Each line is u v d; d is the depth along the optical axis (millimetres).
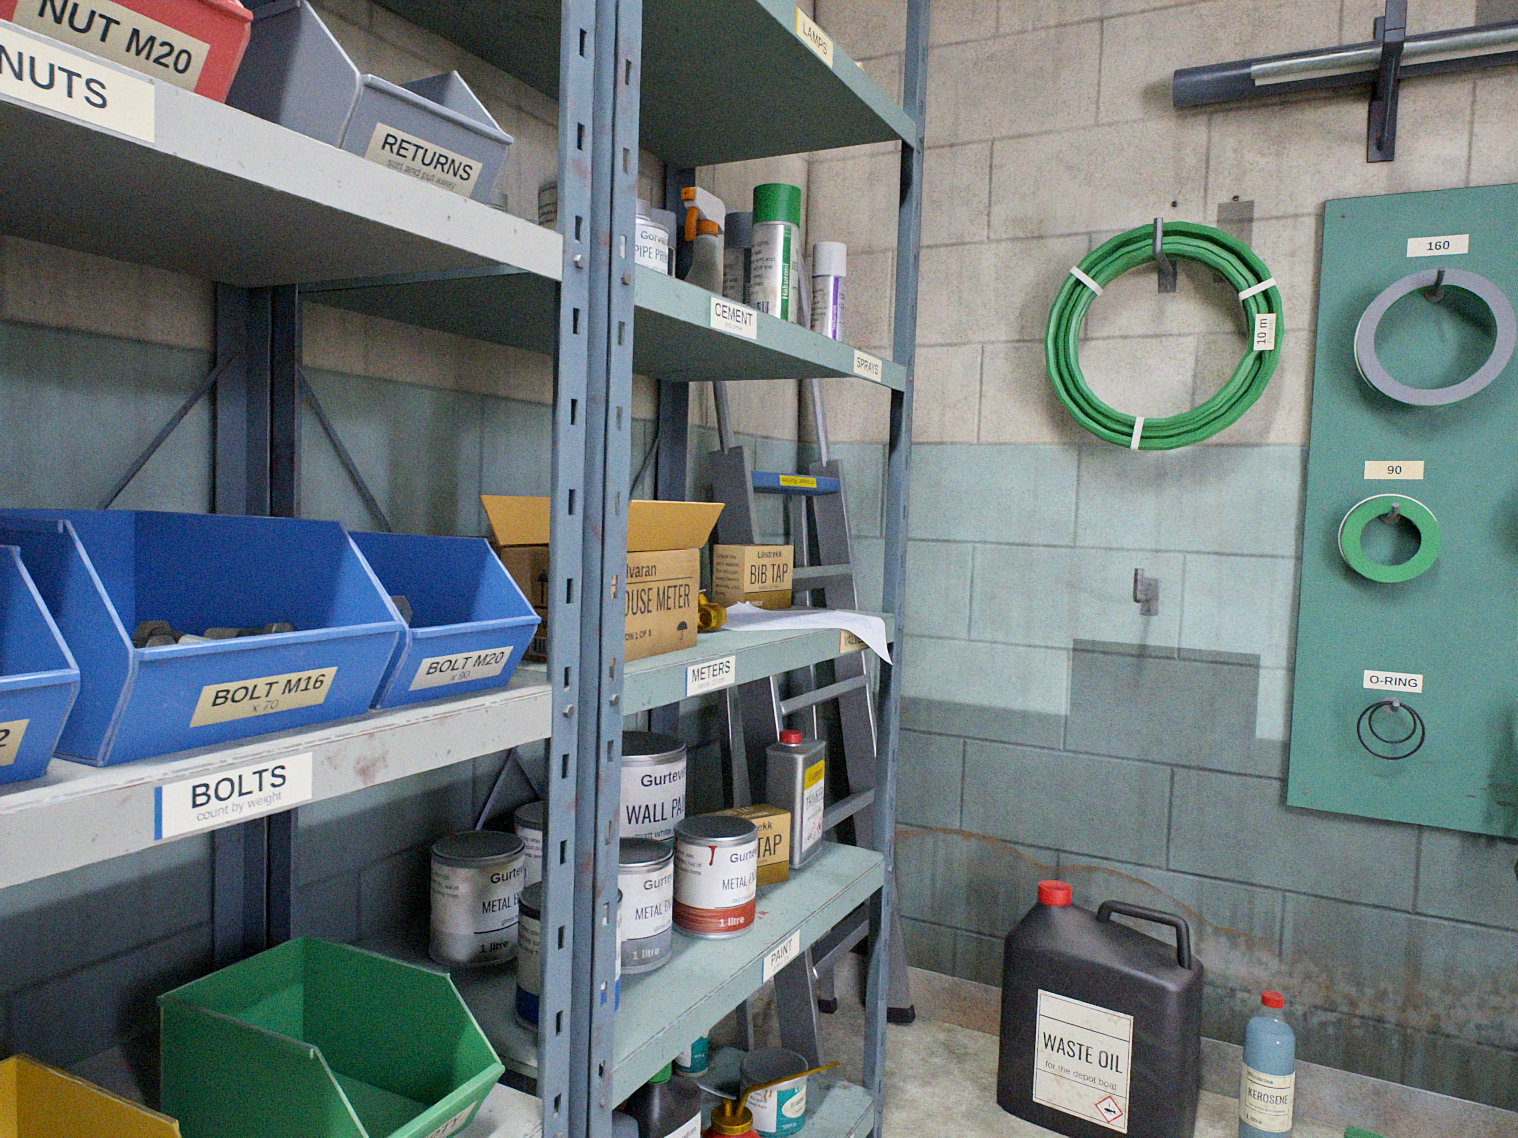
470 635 834
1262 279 1817
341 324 1239
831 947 1944
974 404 2155
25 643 587
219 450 1095
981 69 2123
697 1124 1369
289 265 989
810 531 2333
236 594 840
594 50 901
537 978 1081
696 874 1330
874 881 1625
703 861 1327
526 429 1538
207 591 856
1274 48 1883
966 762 2190
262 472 1111
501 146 836
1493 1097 1790
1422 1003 1832
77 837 558
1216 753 1969
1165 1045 1741
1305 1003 1916
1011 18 2092
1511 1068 1777
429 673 818
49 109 525
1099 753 2066
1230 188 1924
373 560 990
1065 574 2084
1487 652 1756
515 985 1188
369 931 1330
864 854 1680
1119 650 2042
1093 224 2035
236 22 630
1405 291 1736
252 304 1109
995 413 2136
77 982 1012
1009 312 2115
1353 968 1879
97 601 601
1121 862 2055
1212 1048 1987
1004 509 2134
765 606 1646
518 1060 1030
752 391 2139
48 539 620
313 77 741
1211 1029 1991
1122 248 1928
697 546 1185
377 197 707
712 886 1327
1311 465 1864
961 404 2167
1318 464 1859
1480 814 1769
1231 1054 1972
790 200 1399
